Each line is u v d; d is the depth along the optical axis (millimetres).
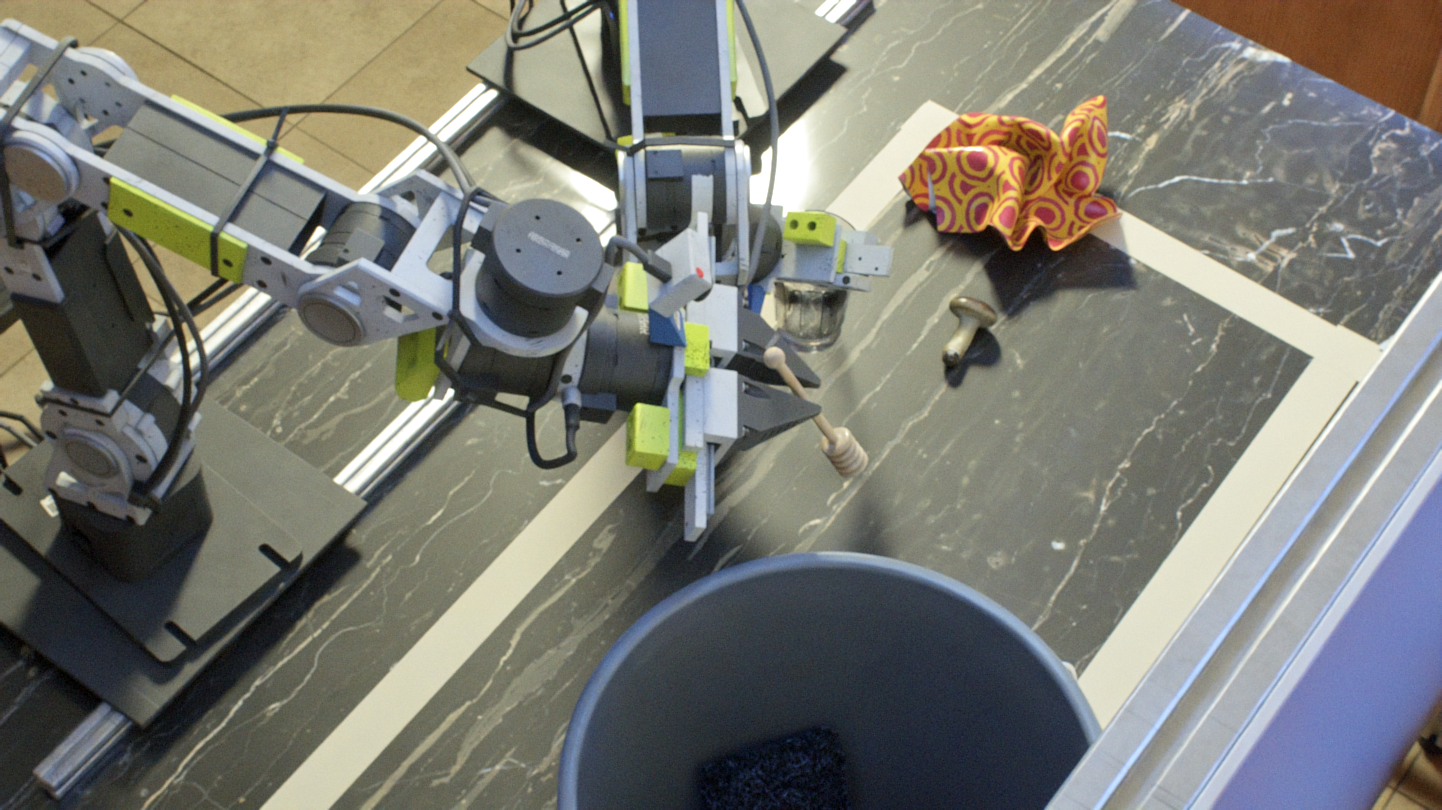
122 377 1546
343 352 1854
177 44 3104
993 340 1868
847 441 1452
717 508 1771
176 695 1646
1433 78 2621
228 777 1635
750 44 2021
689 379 1377
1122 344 1867
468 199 1296
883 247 1684
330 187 1369
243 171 1362
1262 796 960
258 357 1851
